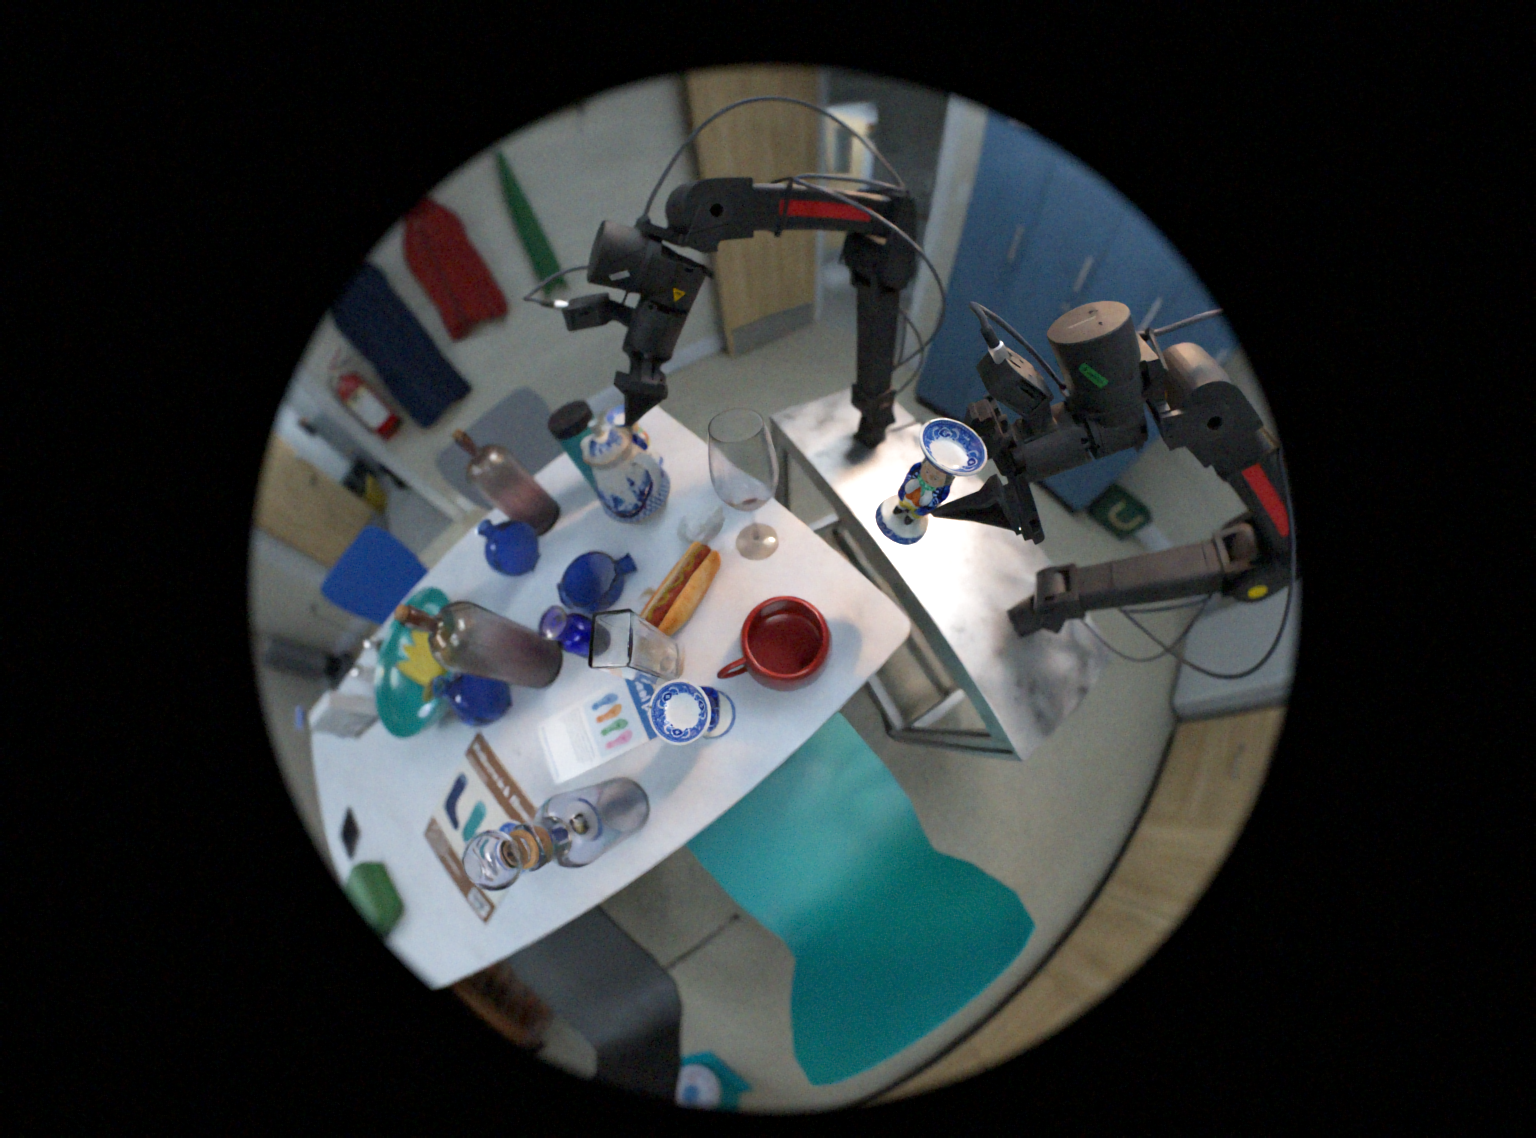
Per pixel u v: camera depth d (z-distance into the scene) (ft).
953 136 1.840
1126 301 1.732
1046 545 4.240
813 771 2.003
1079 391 0.489
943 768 3.149
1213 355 1.211
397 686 1.219
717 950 2.391
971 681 1.435
